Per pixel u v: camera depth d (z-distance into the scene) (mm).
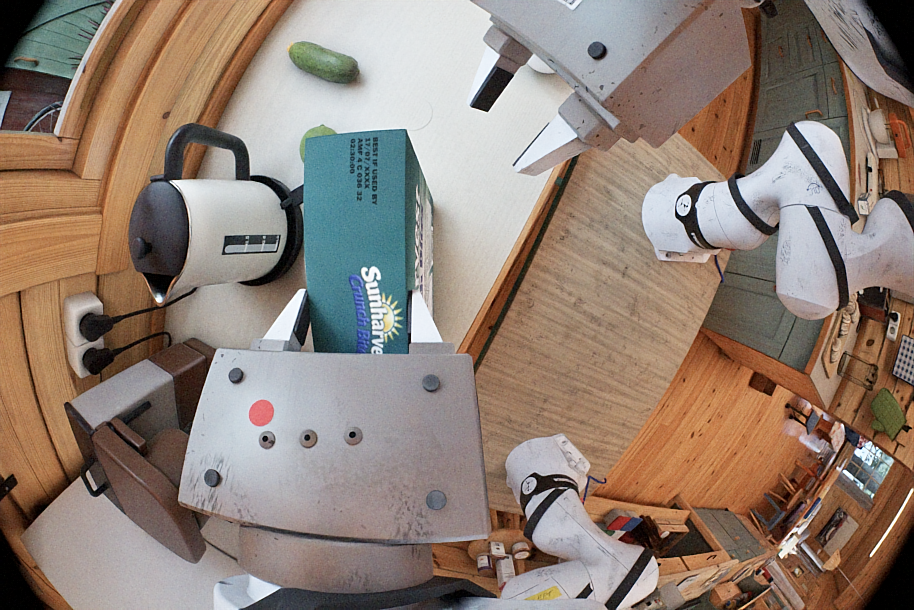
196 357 408
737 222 294
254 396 89
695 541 1414
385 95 384
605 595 256
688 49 51
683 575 843
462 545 1385
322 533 65
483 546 1202
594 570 294
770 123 916
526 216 433
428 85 383
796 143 166
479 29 359
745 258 1044
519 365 568
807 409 1780
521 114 397
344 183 137
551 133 109
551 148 111
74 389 220
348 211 140
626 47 58
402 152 135
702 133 1195
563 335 557
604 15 59
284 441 81
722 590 957
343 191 138
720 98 1132
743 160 1204
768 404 1667
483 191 423
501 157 412
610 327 556
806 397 769
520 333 553
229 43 285
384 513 72
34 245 106
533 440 604
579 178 491
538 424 601
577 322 552
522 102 392
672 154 478
